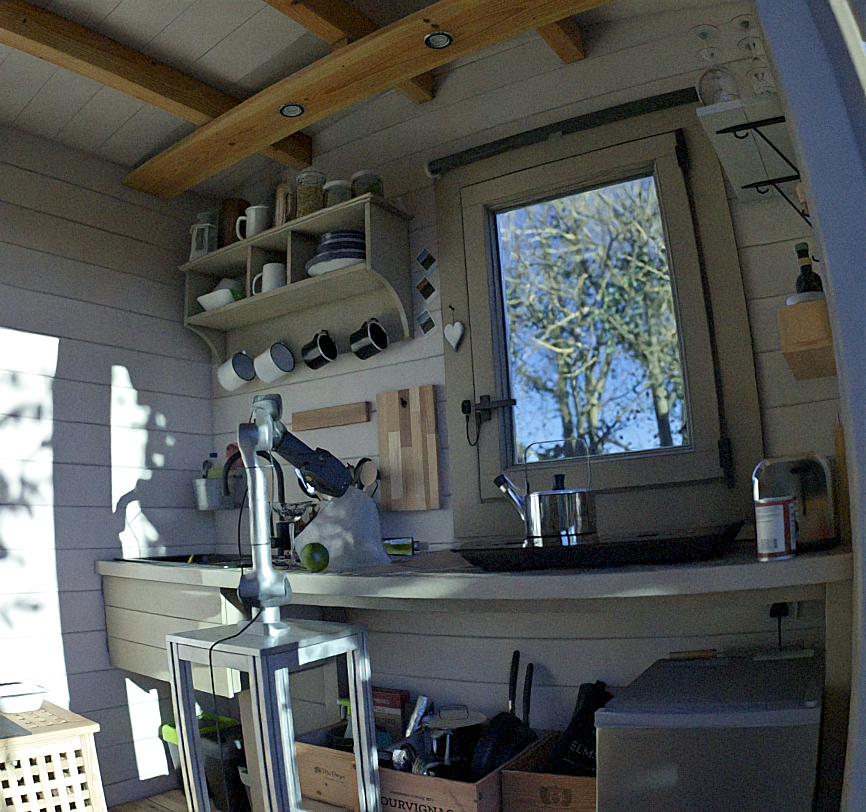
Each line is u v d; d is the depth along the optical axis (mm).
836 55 577
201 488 2500
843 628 1145
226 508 2526
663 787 1176
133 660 2097
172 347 2655
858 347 547
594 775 1640
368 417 2355
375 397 2359
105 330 2391
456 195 2253
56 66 1880
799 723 1062
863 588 520
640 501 1840
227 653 1411
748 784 1089
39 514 2061
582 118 1951
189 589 1960
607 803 1232
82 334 2303
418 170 2368
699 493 1757
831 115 569
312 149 2654
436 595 1490
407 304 2288
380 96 2503
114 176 2471
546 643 1950
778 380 1692
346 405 2393
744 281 1764
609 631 1858
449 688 2097
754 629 1647
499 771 1597
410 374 2295
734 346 1747
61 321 2230
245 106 2135
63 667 2018
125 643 2126
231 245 2474
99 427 2321
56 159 2240
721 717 1141
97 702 2098
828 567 1080
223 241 2546
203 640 1452
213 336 2710
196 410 2721
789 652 1478
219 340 2735
